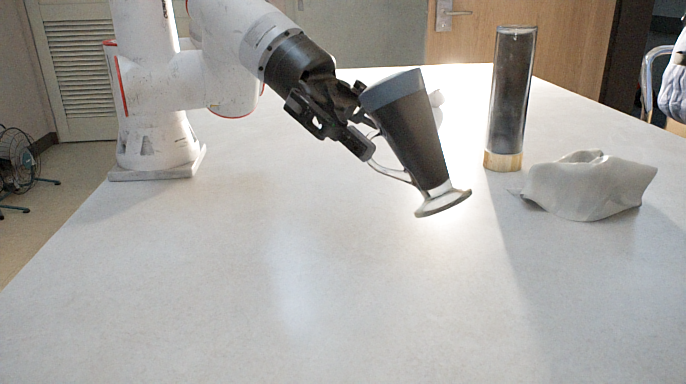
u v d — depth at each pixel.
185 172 0.885
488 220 0.710
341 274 0.590
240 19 0.579
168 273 0.601
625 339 0.475
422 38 3.978
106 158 3.630
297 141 1.074
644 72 1.427
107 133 3.997
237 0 0.586
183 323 0.513
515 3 2.344
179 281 0.584
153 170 0.877
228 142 1.079
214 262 0.622
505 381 0.430
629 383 0.424
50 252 0.655
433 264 0.606
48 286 0.581
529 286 0.559
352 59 3.951
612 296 0.538
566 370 0.440
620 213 0.721
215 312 0.528
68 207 2.851
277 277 0.587
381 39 3.912
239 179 0.878
